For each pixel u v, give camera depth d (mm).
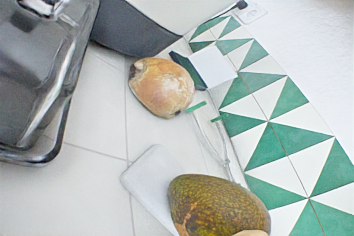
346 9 437
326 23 461
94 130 182
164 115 280
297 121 411
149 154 209
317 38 463
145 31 245
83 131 171
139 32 243
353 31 408
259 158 427
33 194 111
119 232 143
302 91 437
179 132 309
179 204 157
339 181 318
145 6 210
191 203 150
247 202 143
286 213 348
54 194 122
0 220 88
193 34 781
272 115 451
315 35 469
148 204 174
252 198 149
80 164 151
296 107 424
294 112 422
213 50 554
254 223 132
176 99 261
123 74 274
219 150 397
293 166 381
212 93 587
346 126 353
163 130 276
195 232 137
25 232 94
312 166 357
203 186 158
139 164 189
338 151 339
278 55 515
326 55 432
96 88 215
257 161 427
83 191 140
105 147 181
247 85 526
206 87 533
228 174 336
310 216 321
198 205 145
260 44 561
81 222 125
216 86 589
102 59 253
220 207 138
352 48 397
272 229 349
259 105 484
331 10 465
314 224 311
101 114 200
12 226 91
